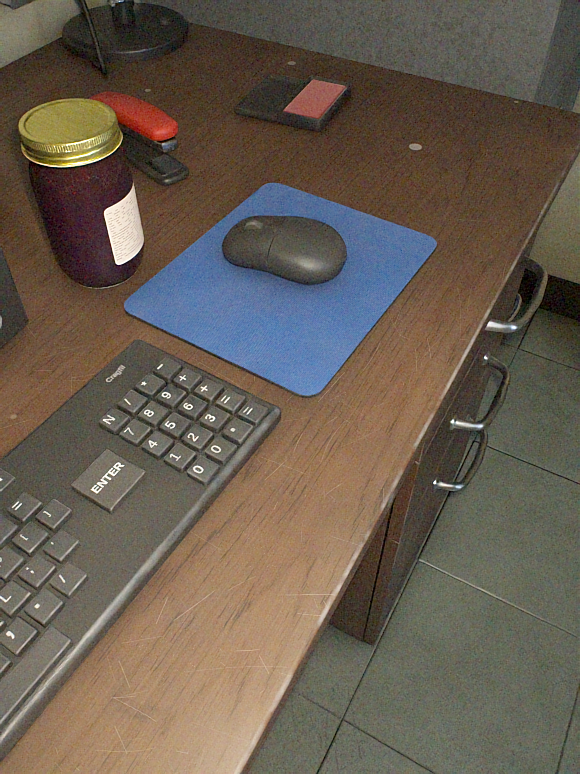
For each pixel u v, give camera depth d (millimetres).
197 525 430
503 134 760
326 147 741
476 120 781
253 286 579
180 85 840
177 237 631
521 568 1199
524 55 826
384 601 951
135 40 884
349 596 993
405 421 486
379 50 912
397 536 817
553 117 786
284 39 970
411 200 673
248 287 578
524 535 1242
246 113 782
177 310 558
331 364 518
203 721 353
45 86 837
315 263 558
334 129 767
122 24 911
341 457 465
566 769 988
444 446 873
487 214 657
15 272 597
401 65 910
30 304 569
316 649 1103
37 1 890
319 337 537
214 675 368
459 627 1128
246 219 599
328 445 472
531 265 776
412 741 1013
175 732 349
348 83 810
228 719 353
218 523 430
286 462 462
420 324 553
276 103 802
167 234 634
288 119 765
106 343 538
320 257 559
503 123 777
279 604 395
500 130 766
